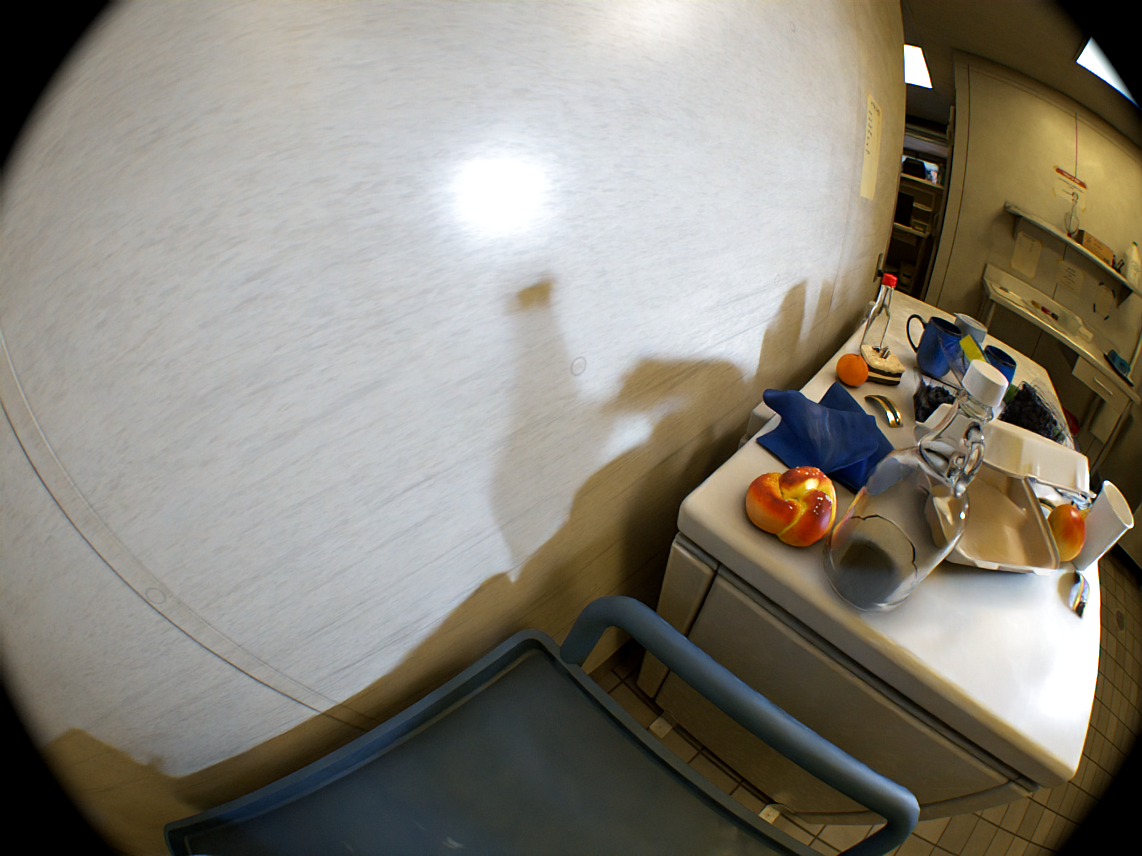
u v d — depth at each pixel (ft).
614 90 0.726
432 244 0.678
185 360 0.432
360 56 0.384
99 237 0.210
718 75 0.878
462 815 0.824
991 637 0.677
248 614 0.689
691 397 1.672
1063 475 0.589
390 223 0.601
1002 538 0.937
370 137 0.489
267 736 0.842
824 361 3.264
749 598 1.258
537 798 0.895
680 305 1.308
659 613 1.874
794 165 1.406
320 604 0.849
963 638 0.722
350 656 1.002
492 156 0.656
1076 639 0.449
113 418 0.340
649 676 2.544
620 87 0.729
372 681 1.127
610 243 0.973
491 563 1.274
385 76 0.436
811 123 1.348
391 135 0.511
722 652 1.545
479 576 1.263
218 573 0.601
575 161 0.779
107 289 0.262
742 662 1.446
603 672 3.129
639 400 1.408
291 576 0.756
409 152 0.550
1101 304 2.443
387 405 0.775
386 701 1.237
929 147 15.971
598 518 1.617
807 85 1.187
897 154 2.811
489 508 1.142
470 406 0.929
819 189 1.688
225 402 0.519
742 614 1.304
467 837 0.757
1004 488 1.110
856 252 2.699
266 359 0.551
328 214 0.516
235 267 0.441
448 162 0.608
